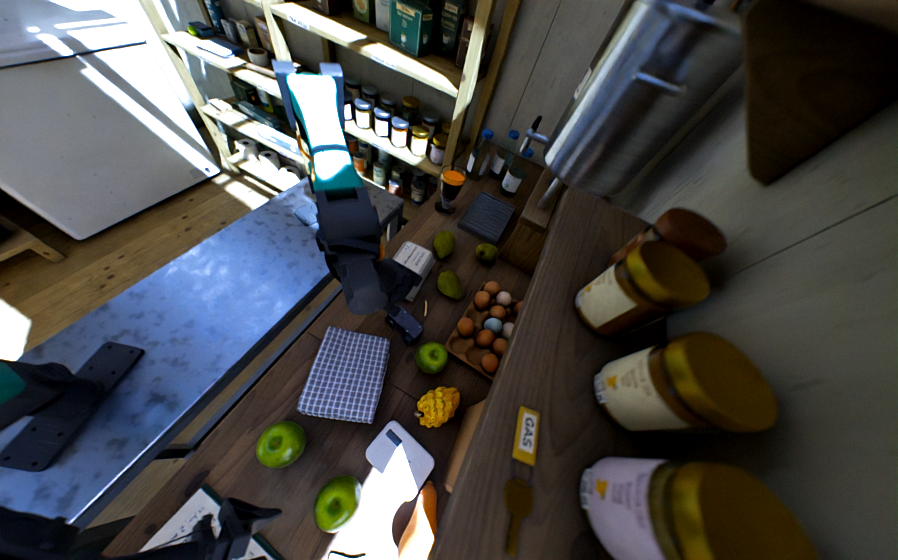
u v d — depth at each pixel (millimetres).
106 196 1479
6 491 381
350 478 442
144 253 1549
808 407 191
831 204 245
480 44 757
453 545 194
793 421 194
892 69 230
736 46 390
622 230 451
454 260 812
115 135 1394
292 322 1498
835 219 236
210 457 461
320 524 399
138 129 1460
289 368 561
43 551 201
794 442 188
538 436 246
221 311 573
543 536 207
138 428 445
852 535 149
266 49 1377
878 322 181
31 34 1091
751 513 147
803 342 213
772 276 261
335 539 436
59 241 1492
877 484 150
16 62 1038
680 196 482
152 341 518
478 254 785
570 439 250
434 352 580
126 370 478
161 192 1695
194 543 278
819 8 226
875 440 158
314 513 407
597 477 214
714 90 452
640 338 332
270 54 1385
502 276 814
